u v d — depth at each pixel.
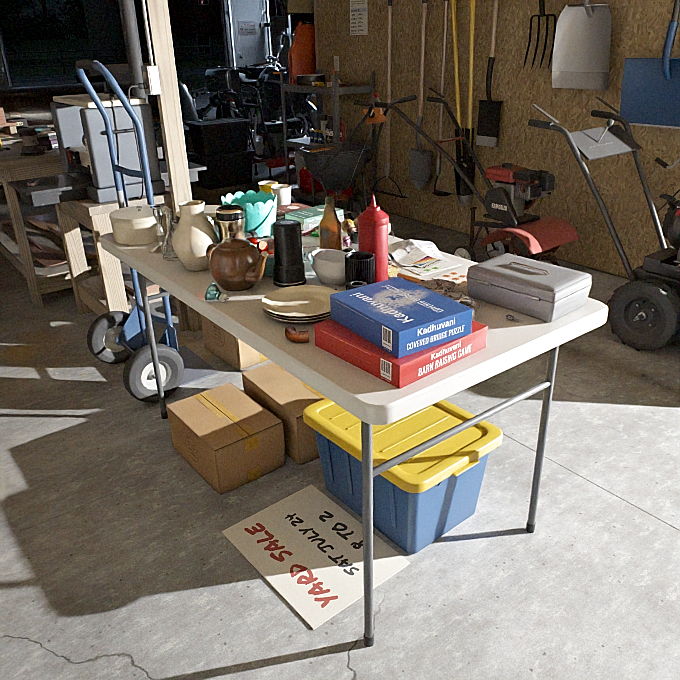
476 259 4.187
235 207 1.799
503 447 2.279
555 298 1.424
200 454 2.112
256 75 9.317
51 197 2.854
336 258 1.760
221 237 1.819
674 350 2.930
